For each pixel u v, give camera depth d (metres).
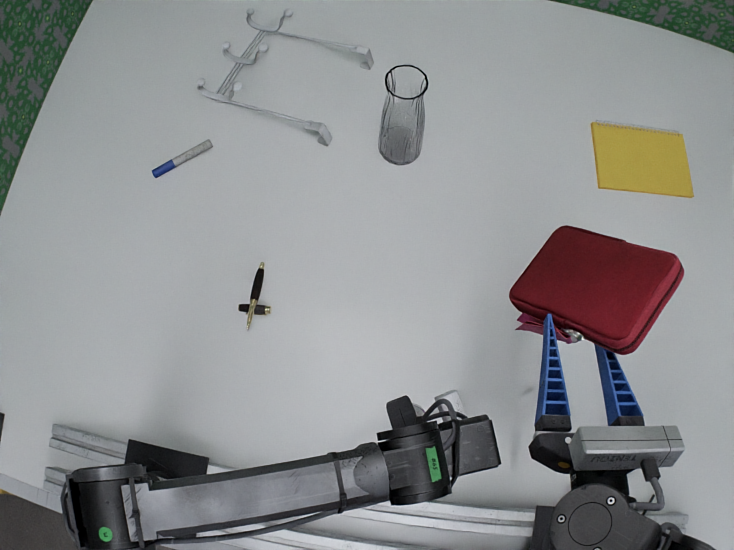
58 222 0.987
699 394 0.859
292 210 0.980
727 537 0.772
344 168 1.002
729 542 0.768
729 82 1.060
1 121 0.946
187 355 0.906
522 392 0.875
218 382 0.892
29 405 0.882
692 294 0.914
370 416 0.870
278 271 0.947
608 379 0.478
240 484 0.438
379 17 1.110
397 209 0.976
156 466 0.802
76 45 1.122
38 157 1.034
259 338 0.912
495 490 0.829
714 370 0.870
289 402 0.880
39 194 1.007
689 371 0.872
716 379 0.865
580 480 0.409
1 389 0.890
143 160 1.020
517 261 0.942
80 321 0.927
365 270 0.943
